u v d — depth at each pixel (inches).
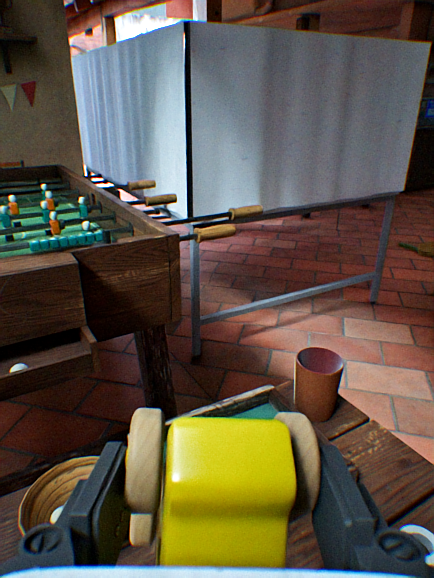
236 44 61.14
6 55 73.11
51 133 82.81
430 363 80.31
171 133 68.12
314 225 166.05
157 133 71.88
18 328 31.50
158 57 65.82
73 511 4.34
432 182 230.61
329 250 139.15
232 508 4.63
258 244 144.48
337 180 80.52
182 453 4.68
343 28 275.02
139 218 44.03
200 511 4.62
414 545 4.07
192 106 61.27
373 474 21.77
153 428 5.22
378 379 75.70
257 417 25.26
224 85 62.77
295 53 66.58
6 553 17.94
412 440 62.28
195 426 4.90
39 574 3.00
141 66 72.21
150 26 477.11
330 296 107.08
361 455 22.92
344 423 25.17
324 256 133.90
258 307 84.23
